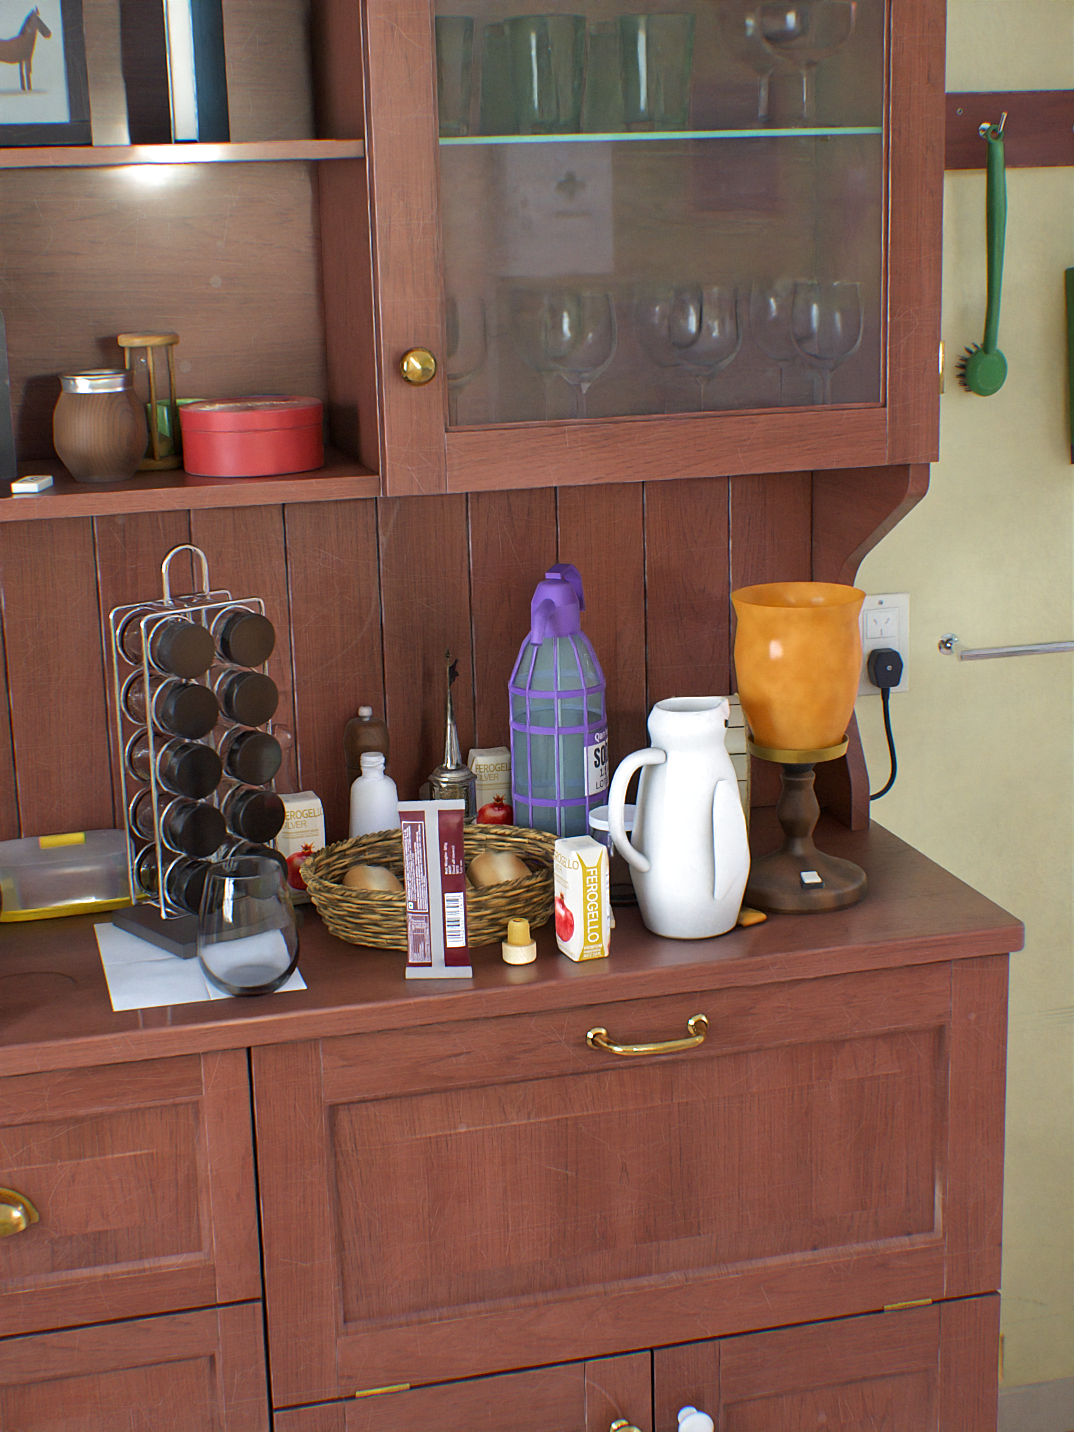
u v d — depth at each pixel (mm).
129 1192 1946
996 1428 2237
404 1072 1986
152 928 2097
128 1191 1945
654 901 2074
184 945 2053
